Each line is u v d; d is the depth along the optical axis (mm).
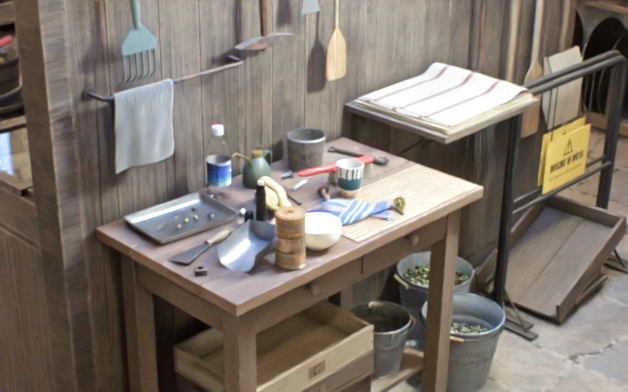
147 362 3010
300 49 3250
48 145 2697
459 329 3714
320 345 3176
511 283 4190
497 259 4007
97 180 2826
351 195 3049
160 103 2788
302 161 3198
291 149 3199
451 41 3821
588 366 3786
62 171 2730
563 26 4243
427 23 3683
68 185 2758
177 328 3228
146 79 2843
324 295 2823
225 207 2939
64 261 2825
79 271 2874
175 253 2726
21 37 2632
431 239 3119
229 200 3033
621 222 4212
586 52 5809
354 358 3125
